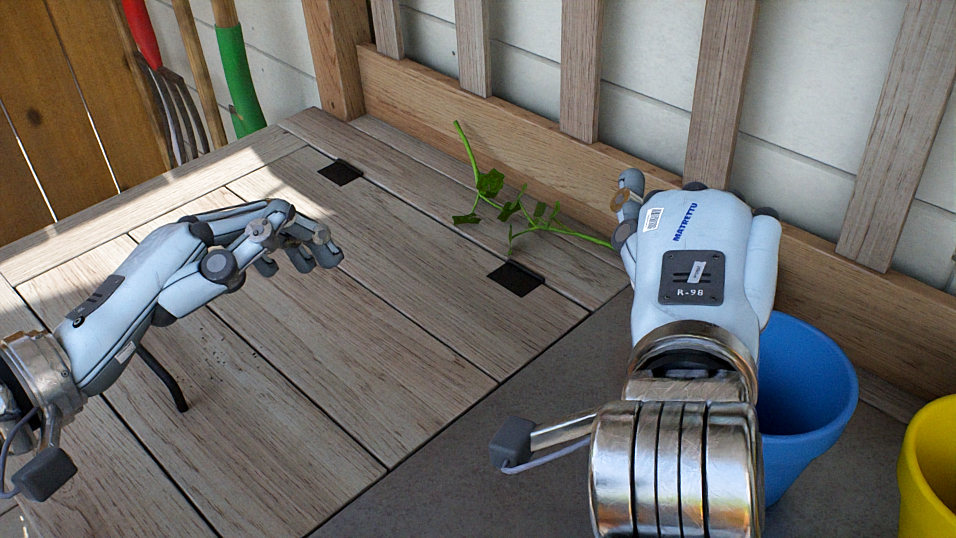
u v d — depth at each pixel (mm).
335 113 1112
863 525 594
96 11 1667
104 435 694
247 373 743
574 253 857
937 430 540
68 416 492
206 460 669
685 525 321
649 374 390
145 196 980
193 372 747
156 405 718
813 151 700
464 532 606
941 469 560
